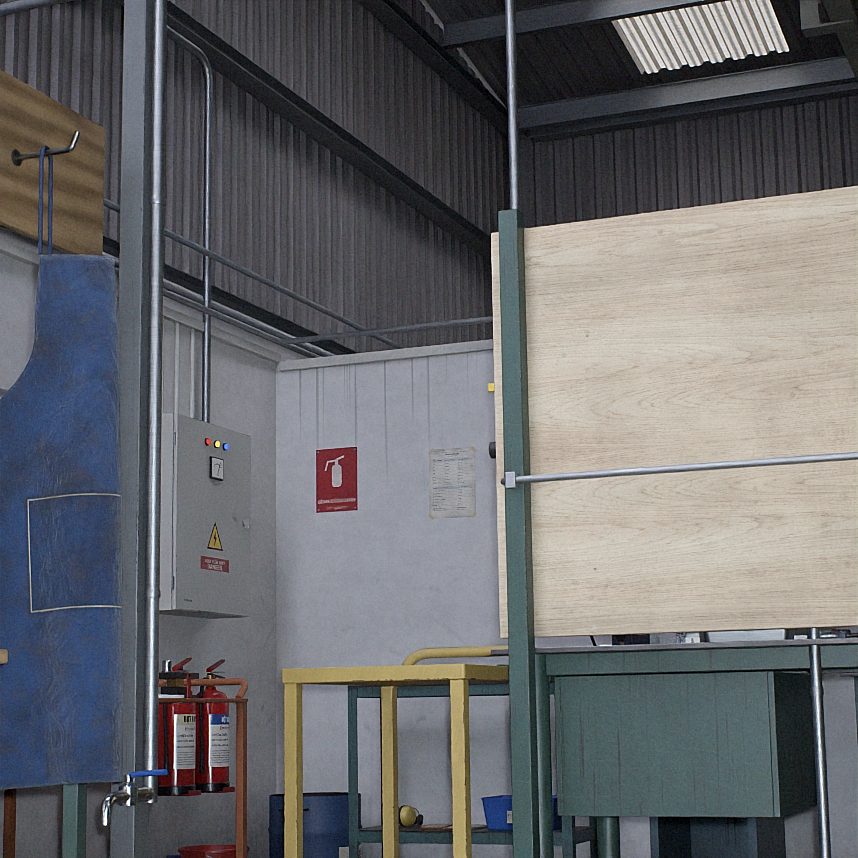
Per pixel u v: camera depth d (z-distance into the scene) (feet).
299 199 26.826
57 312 8.878
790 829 20.772
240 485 21.988
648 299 10.283
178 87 23.484
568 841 19.981
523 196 37.095
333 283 27.805
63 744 8.429
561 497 10.301
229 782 21.205
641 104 35.511
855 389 9.718
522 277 10.560
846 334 9.787
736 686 10.017
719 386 10.029
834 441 9.718
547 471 10.362
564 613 10.180
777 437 9.849
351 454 23.864
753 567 9.785
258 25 25.954
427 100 32.669
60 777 8.406
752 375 9.963
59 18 20.824
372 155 28.943
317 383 24.261
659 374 10.183
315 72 27.854
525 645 10.106
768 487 9.824
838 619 9.555
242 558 21.879
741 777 9.923
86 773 8.364
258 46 25.897
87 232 9.780
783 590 9.699
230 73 24.595
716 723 10.028
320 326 27.180
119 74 22.040
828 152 34.653
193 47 22.706
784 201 10.051
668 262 10.271
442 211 32.115
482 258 34.777
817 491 9.712
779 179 35.004
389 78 30.953
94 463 8.723
